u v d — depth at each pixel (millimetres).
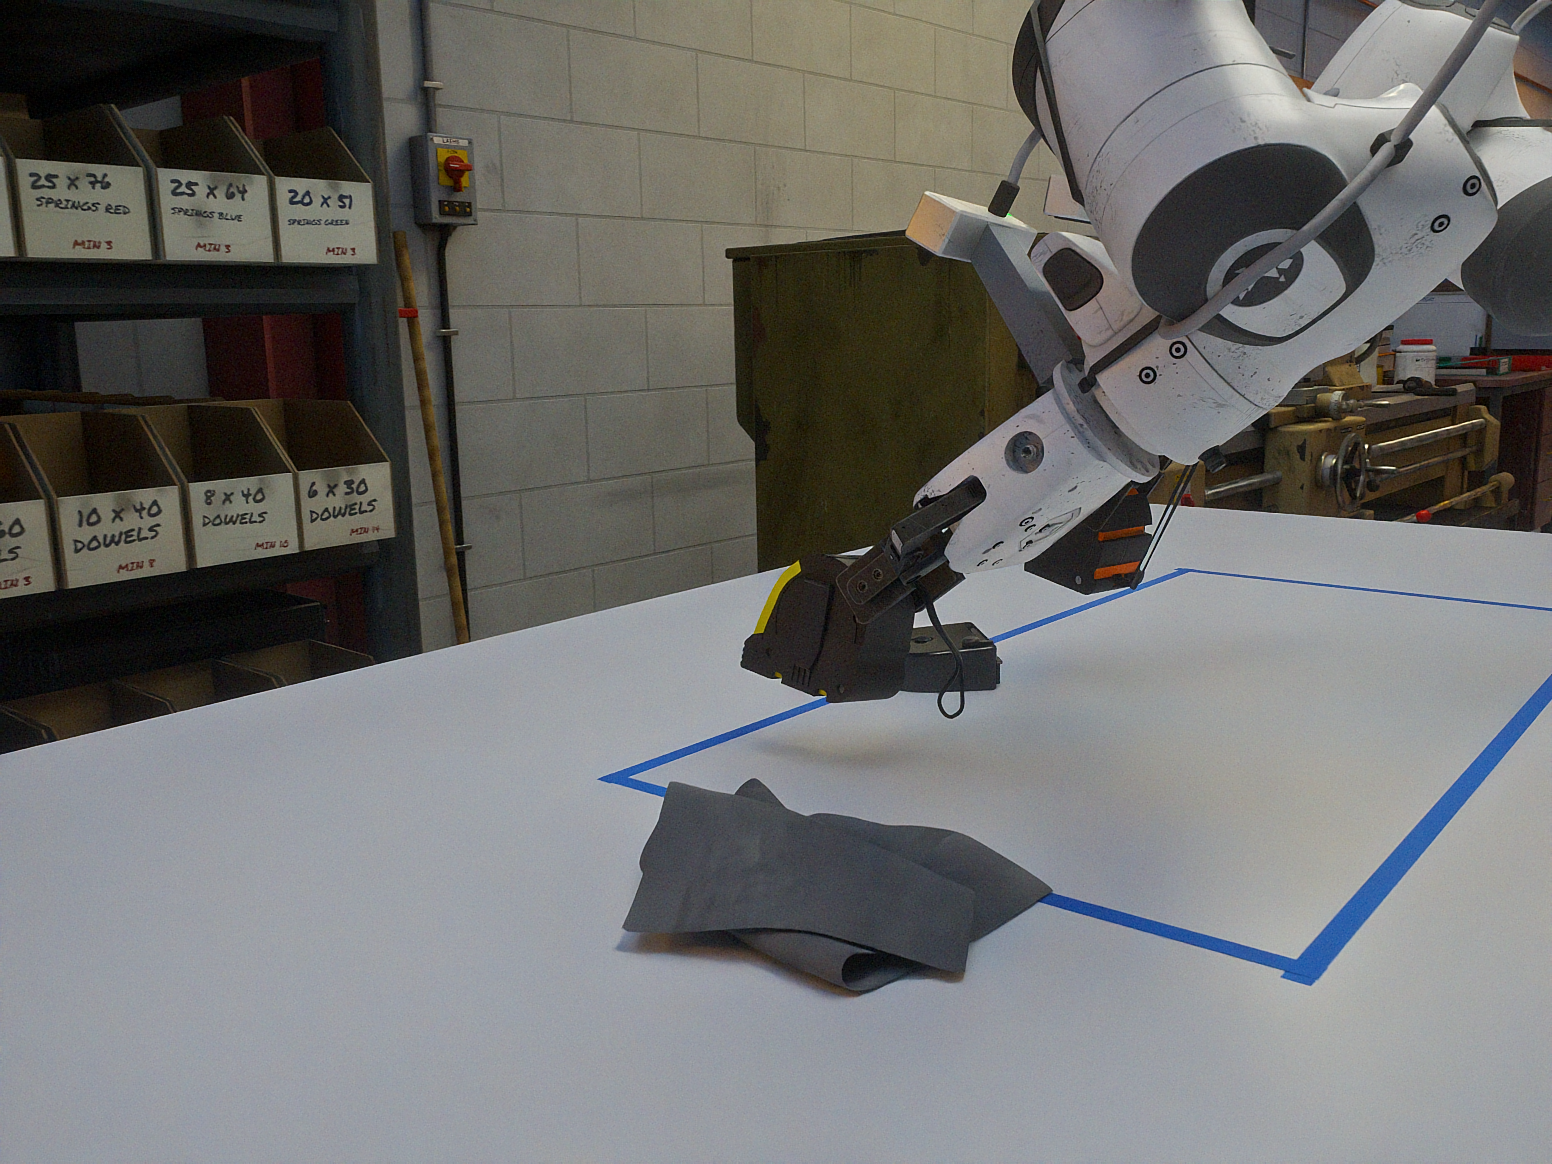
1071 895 609
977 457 671
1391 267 566
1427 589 1252
